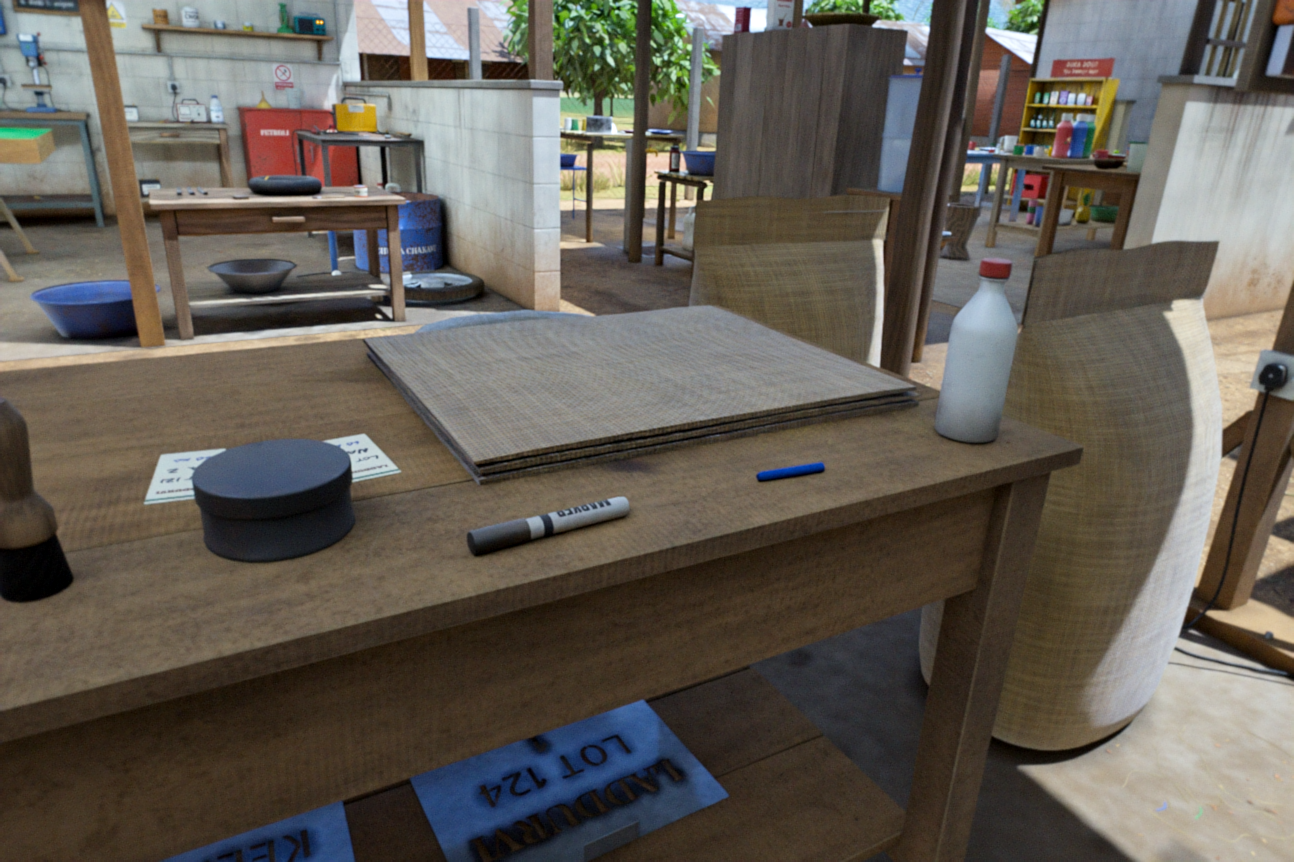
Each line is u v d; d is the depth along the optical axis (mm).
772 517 730
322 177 7735
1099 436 1352
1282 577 2250
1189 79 4314
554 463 802
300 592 594
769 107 4768
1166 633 1549
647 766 1248
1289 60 1385
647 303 5035
